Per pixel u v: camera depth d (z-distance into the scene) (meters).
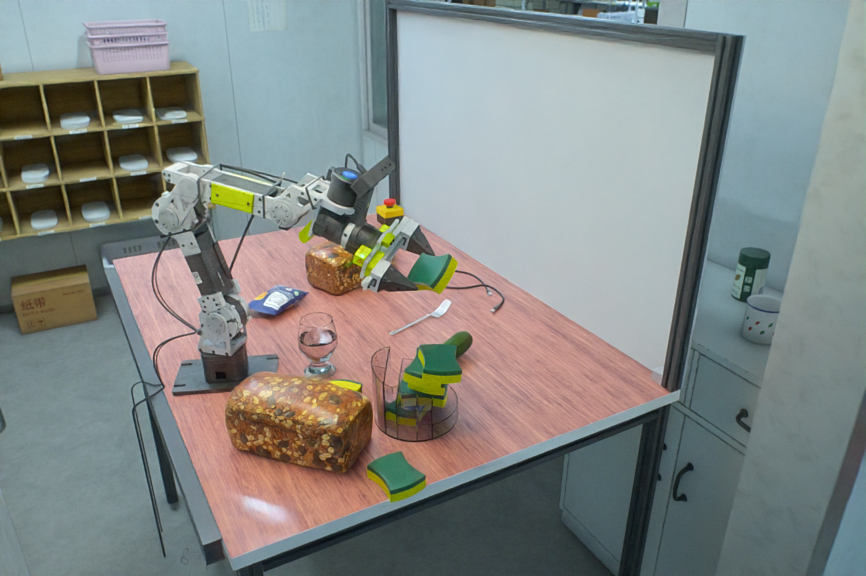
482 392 1.464
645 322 1.528
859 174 0.662
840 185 0.681
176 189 1.308
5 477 2.573
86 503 2.454
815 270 0.723
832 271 0.707
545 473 2.608
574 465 2.229
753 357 1.604
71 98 3.512
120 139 3.692
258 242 2.223
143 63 3.348
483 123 1.913
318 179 1.284
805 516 0.794
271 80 3.956
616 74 1.448
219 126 3.918
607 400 1.438
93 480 2.562
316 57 4.025
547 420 1.376
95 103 3.476
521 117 1.760
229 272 1.438
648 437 1.539
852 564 0.883
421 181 2.299
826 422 0.747
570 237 1.691
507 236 1.927
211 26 3.702
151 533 2.328
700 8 1.969
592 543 2.248
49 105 3.478
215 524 1.125
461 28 1.909
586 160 1.584
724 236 2.058
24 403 3.002
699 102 1.283
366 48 4.039
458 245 2.174
